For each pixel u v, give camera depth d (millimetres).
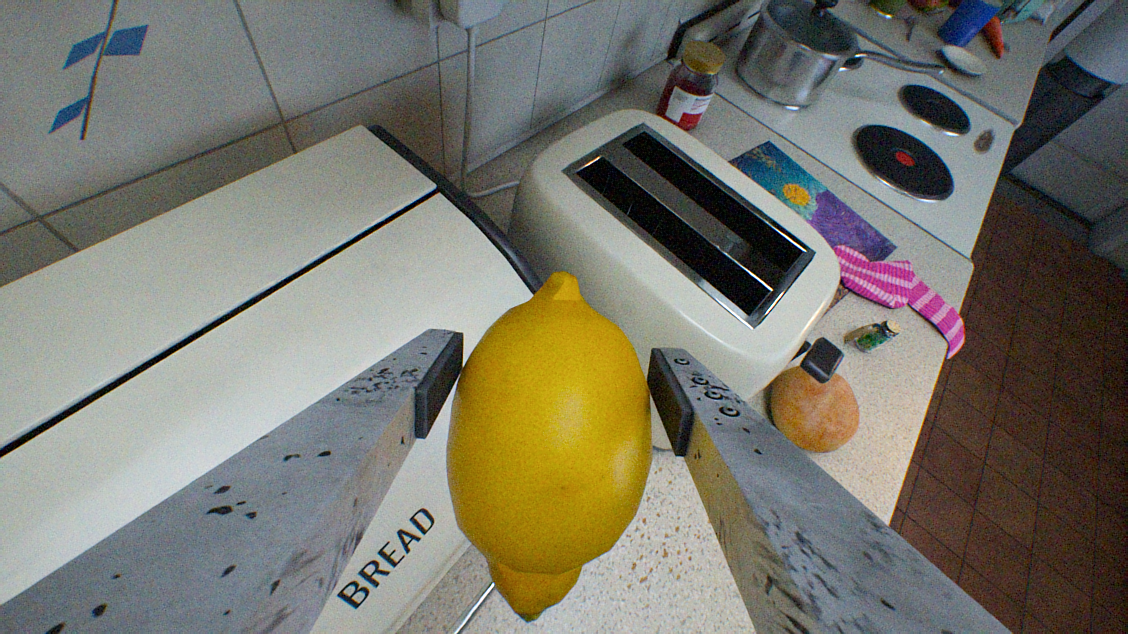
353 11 333
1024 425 1731
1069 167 2524
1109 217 2503
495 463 86
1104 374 1971
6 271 273
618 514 91
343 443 63
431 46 406
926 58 1048
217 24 275
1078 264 2365
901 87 951
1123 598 1447
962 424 1672
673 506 410
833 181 721
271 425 227
